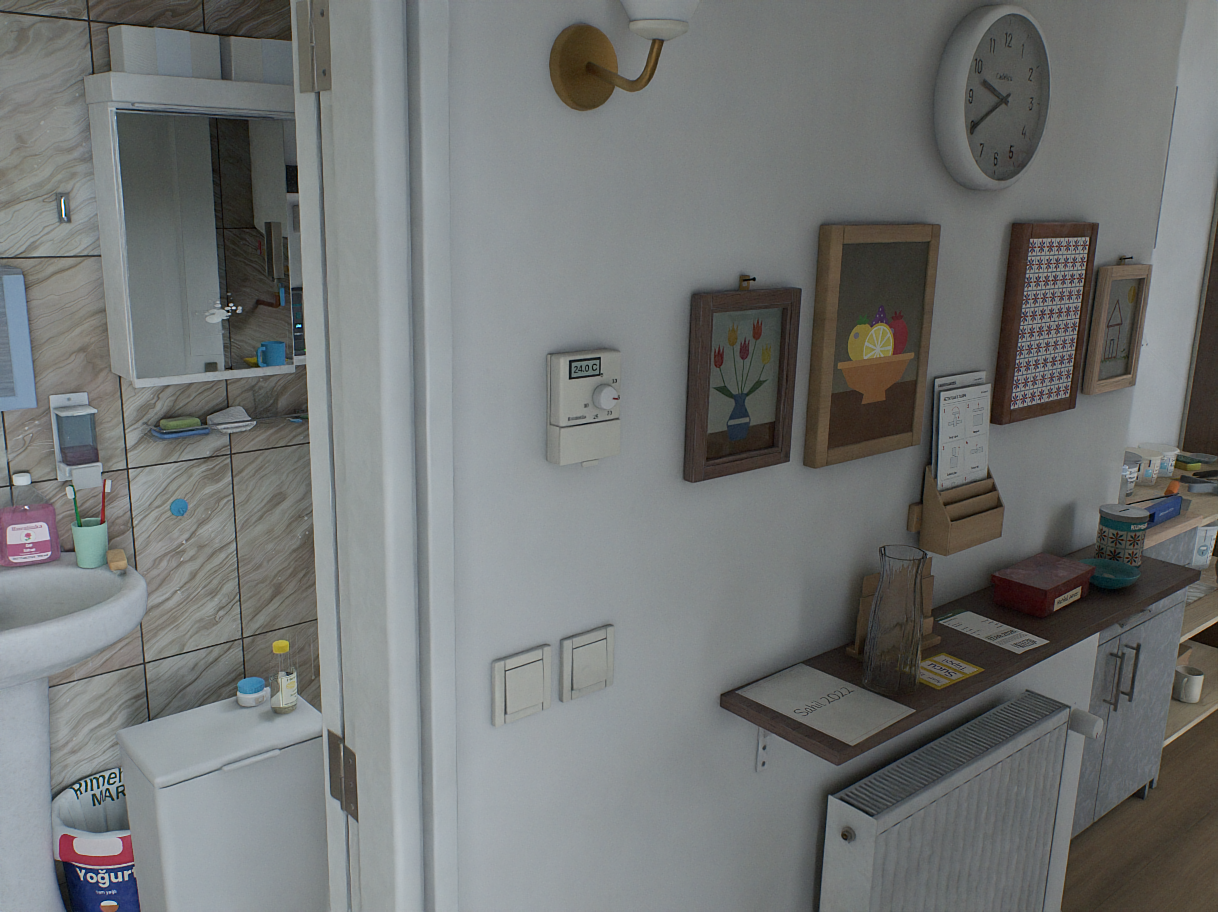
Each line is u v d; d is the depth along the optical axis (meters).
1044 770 2.015
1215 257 3.767
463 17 1.073
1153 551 2.791
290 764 2.329
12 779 2.276
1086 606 1.905
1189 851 2.914
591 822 1.424
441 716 1.181
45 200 2.363
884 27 1.492
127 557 2.630
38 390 2.428
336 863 1.371
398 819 1.195
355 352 1.111
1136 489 3.360
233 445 2.748
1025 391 1.902
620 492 1.340
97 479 2.457
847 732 1.443
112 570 2.351
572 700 1.357
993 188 1.677
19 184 2.324
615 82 1.132
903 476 1.742
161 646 2.729
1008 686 2.128
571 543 1.304
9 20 2.253
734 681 1.562
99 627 2.176
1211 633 3.953
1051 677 2.247
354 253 1.084
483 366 1.170
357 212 1.068
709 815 1.586
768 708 1.506
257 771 2.280
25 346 2.292
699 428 1.376
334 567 1.263
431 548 1.130
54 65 2.323
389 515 1.112
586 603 1.340
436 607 1.148
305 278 1.204
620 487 1.338
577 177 1.202
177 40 2.365
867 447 1.620
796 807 1.729
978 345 1.810
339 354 1.165
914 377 1.670
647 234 1.286
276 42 2.495
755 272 1.421
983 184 1.657
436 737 1.183
